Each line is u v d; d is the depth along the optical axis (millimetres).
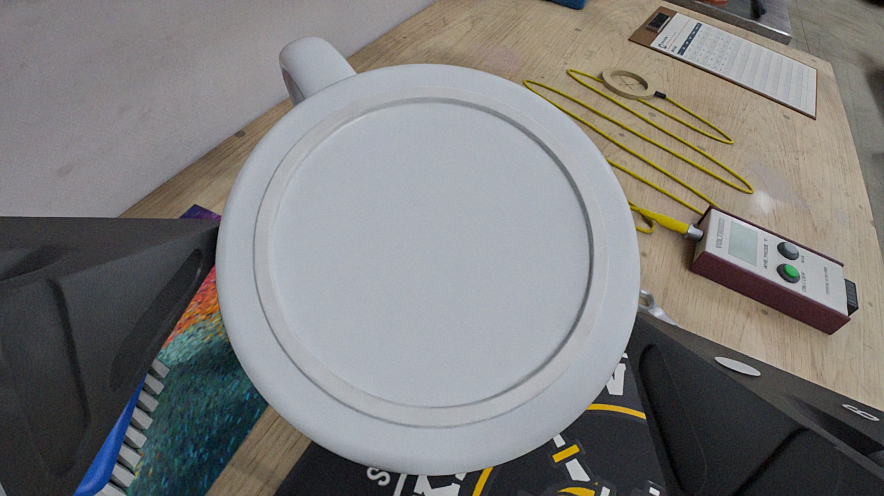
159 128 424
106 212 409
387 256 87
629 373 359
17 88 297
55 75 318
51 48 307
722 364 74
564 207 92
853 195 556
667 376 85
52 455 51
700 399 73
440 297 85
